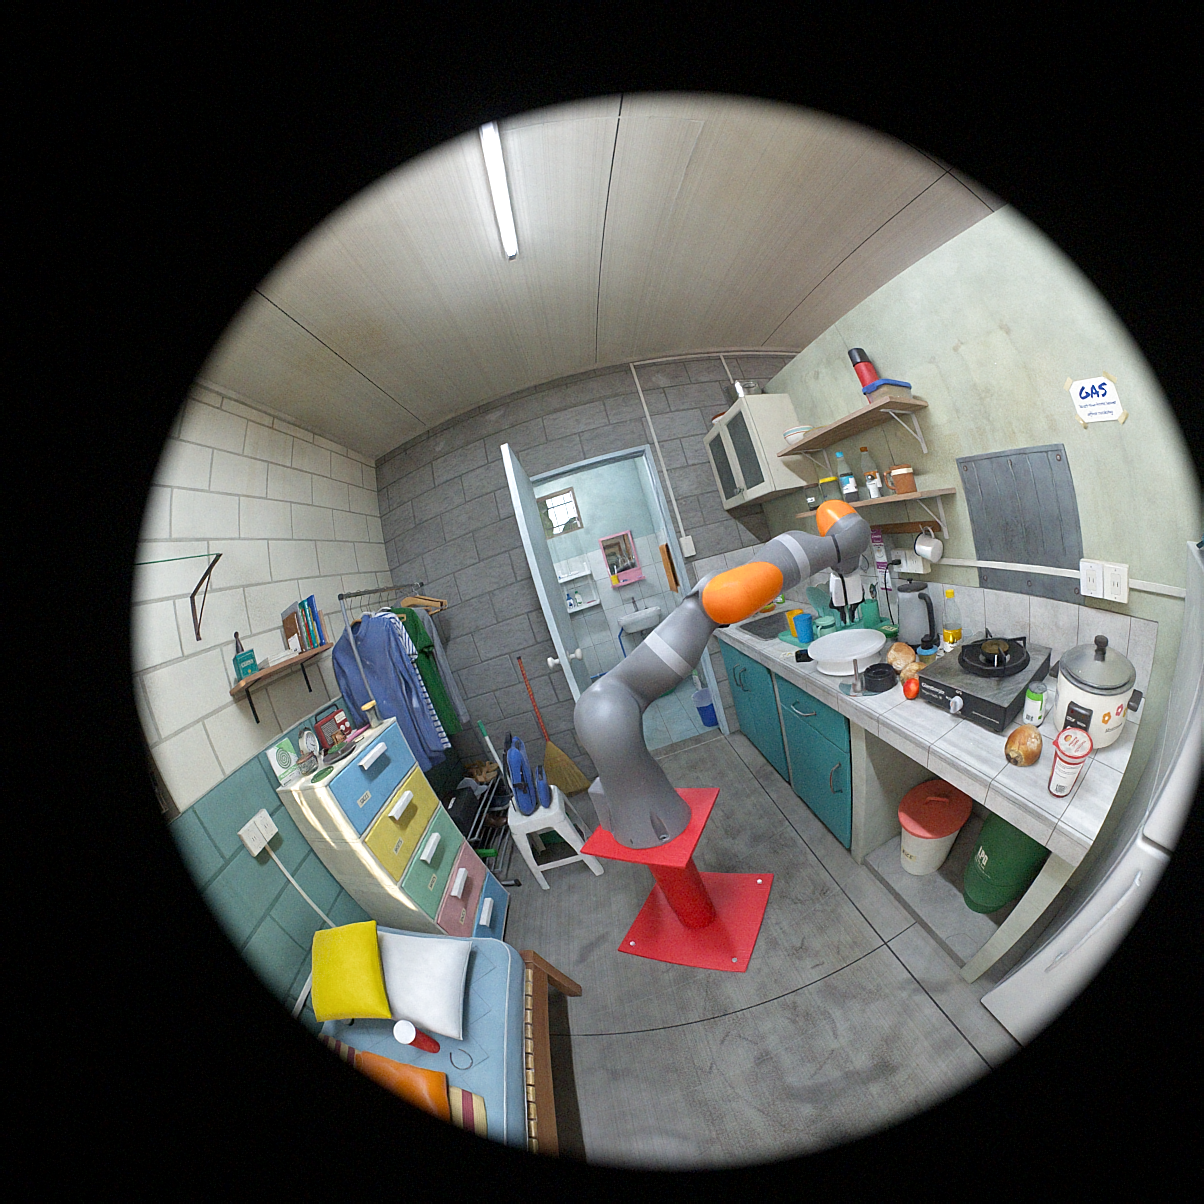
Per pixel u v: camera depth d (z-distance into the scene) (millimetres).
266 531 687
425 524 1918
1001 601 796
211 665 342
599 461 2097
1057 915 274
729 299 1400
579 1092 282
